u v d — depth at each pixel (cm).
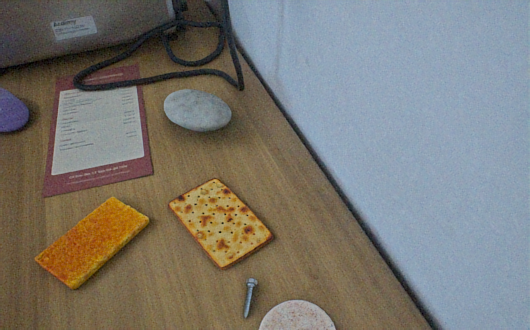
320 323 32.1
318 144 46.0
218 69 57.7
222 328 32.5
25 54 56.3
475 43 22.2
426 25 25.2
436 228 30.0
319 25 38.1
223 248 36.9
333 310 33.2
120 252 37.6
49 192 42.7
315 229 38.7
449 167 26.9
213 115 45.5
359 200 40.4
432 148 27.9
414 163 30.3
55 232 39.4
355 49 33.5
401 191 32.9
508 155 22.2
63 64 59.7
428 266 32.3
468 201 26.1
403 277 36.5
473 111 23.6
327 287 34.6
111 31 58.4
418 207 31.4
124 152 46.6
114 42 59.5
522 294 24.1
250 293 33.8
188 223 39.0
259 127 48.9
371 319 32.6
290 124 52.7
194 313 33.4
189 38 63.9
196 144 47.2
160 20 59.9
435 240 30.5
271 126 49.0
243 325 32.6
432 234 30.7
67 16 55.3
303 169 44.0
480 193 24.9
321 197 41.3
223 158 45.5
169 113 47.5
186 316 33.3
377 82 31.8
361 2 30.9
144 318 33.3
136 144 47.4
